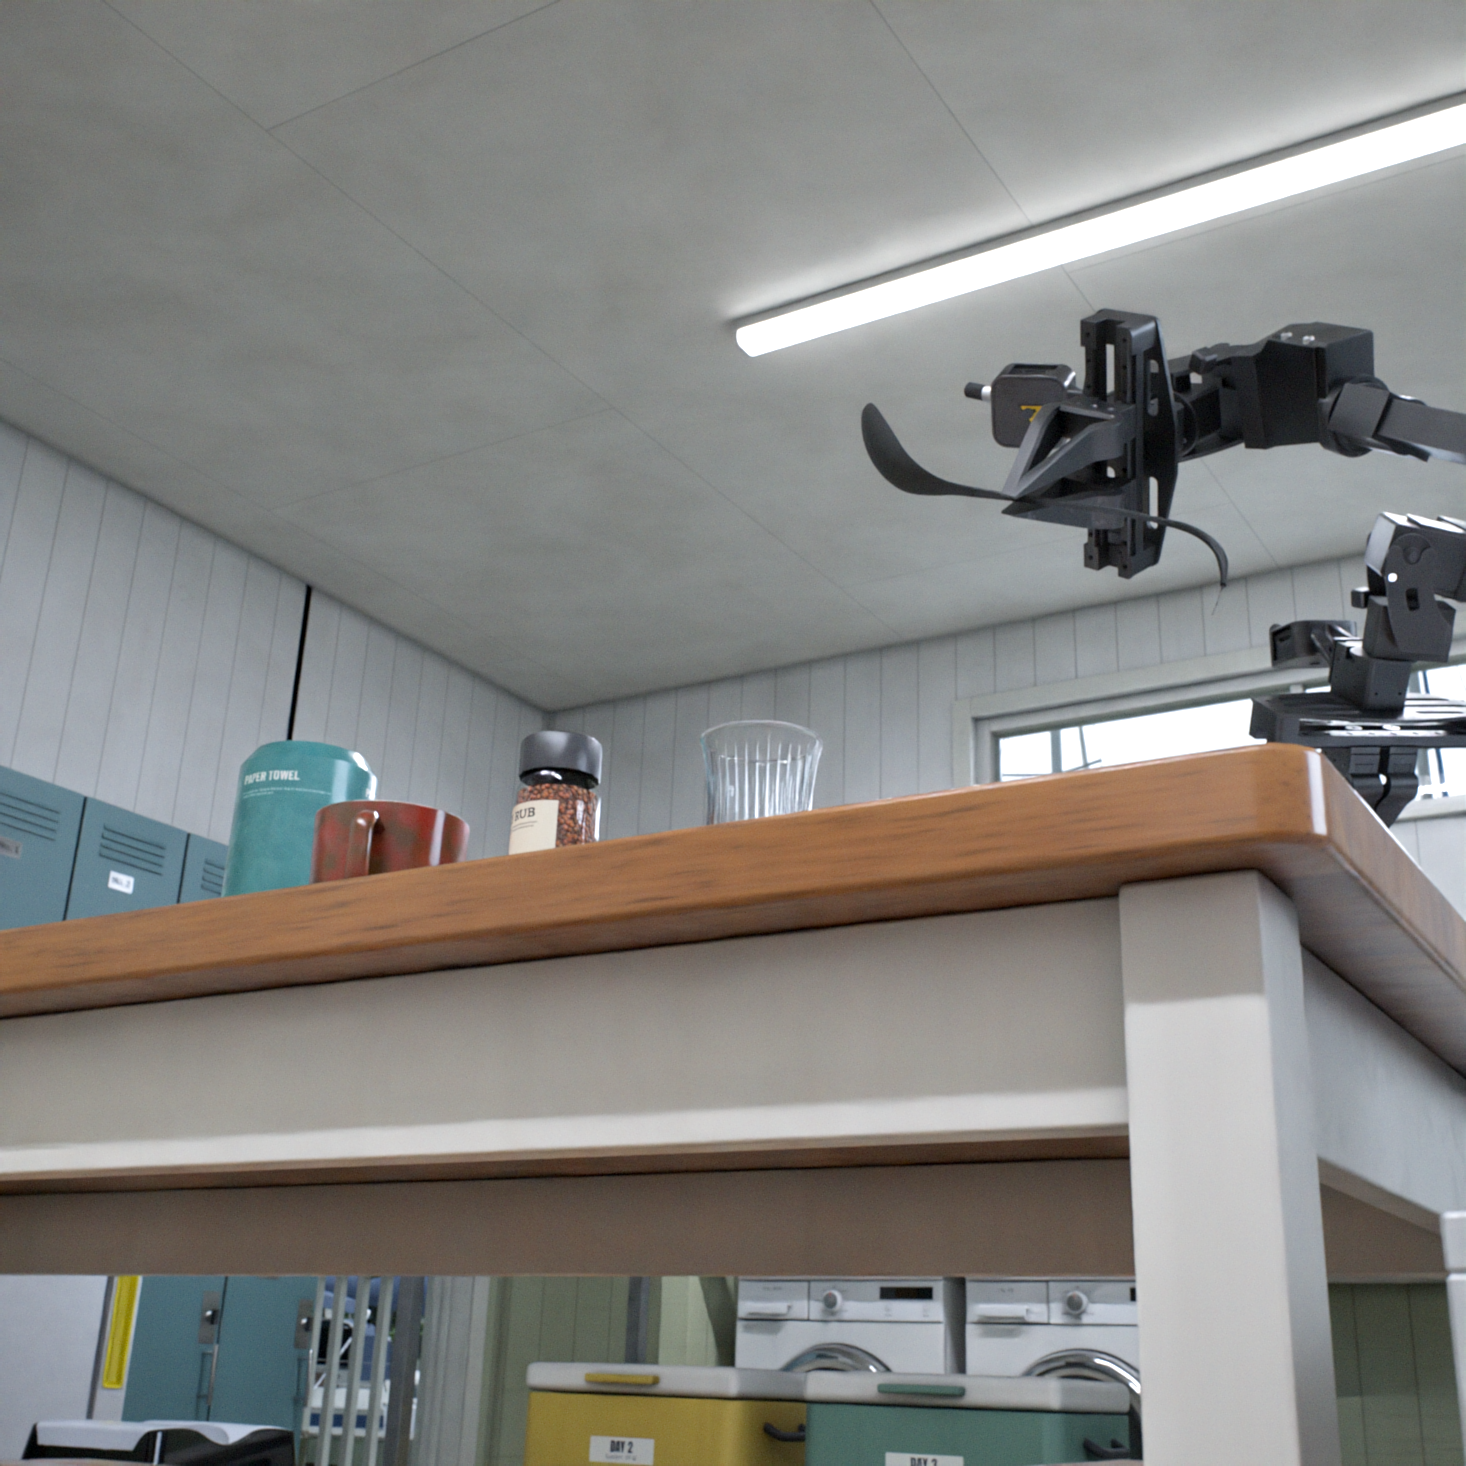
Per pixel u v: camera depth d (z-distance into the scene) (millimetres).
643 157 3626
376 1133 756
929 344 4227
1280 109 3422
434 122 3549
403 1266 1556
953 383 4385
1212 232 3786
